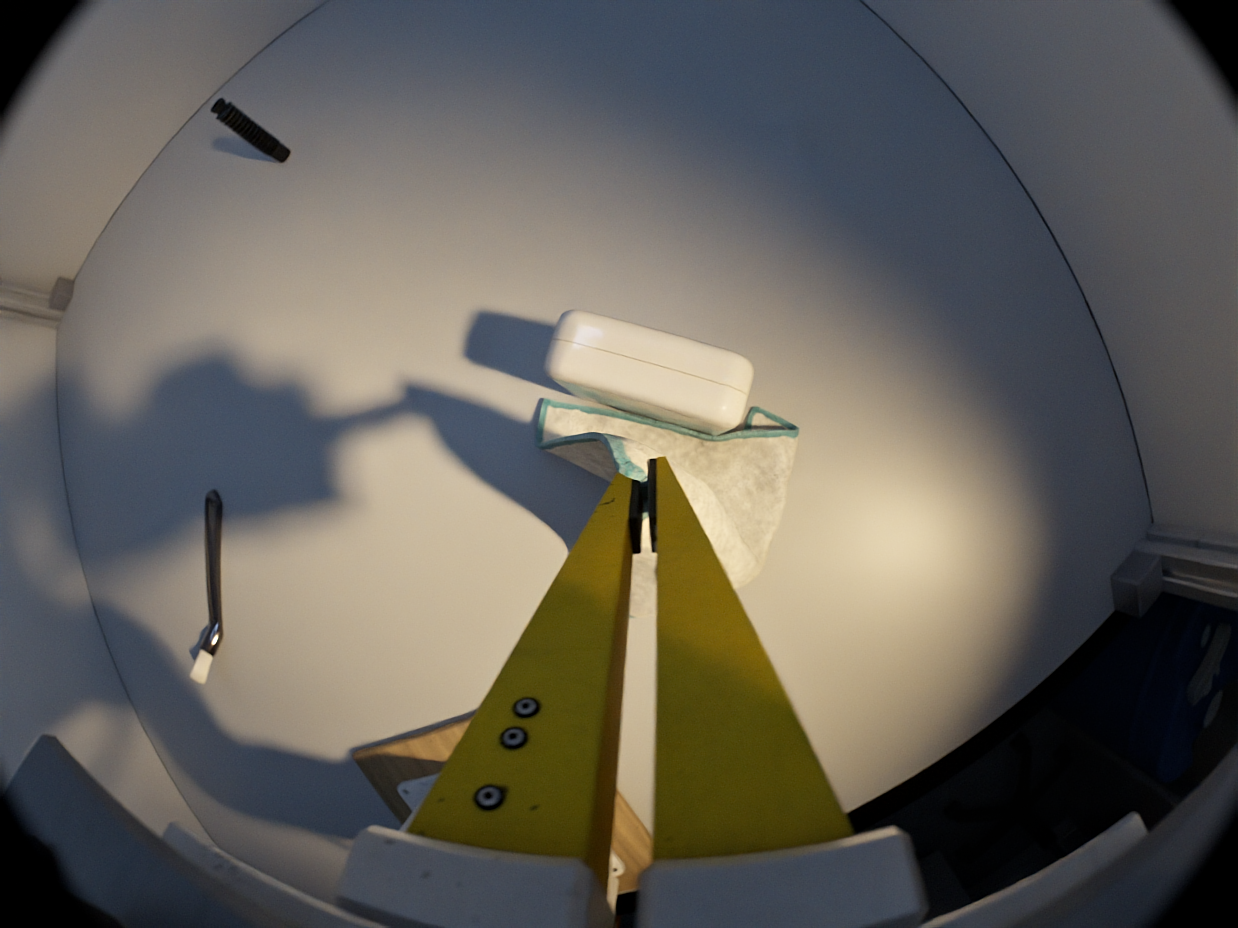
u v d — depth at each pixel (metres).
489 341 0.292
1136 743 0.324
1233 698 0.364
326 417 0.302
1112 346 0.242
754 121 0.278
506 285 0.291
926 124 0.266
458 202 0.295
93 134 0.221
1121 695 0.384
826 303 0.274
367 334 0.300
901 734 0.265
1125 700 0.372
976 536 0.263
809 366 0.275
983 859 0.878
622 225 0.285
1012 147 0.243
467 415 0.292
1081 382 0.254
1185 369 0.170
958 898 0.617
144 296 0.332
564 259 0.288
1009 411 0.261
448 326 0.294
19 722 0.137
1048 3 0.115
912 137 0.267
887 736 0.266
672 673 0.061
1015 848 0.864
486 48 0.297
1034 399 0.259
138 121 0.271
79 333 0.352
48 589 0.273
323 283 0.304
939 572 0.265
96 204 0.310
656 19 0.285
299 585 0.304
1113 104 0.127
